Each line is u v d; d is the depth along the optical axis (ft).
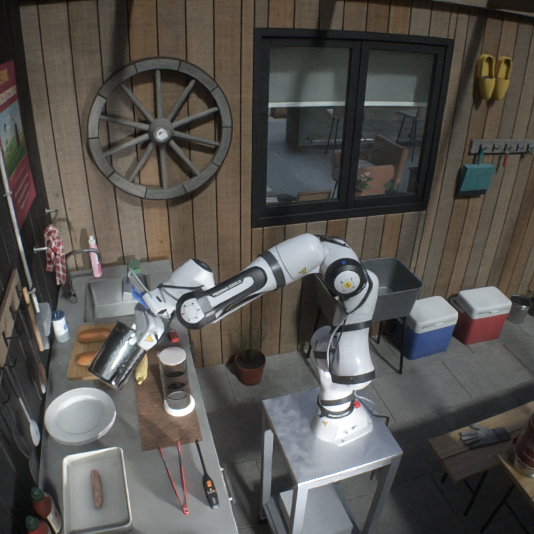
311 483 4.709
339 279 3.931
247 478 7.865
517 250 11.507
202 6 6.642
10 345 4.423
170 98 7.227
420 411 9.277
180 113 7.399
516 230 11.122
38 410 5.059
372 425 5.299
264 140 8.134
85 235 7.939
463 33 8.059
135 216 8.055
